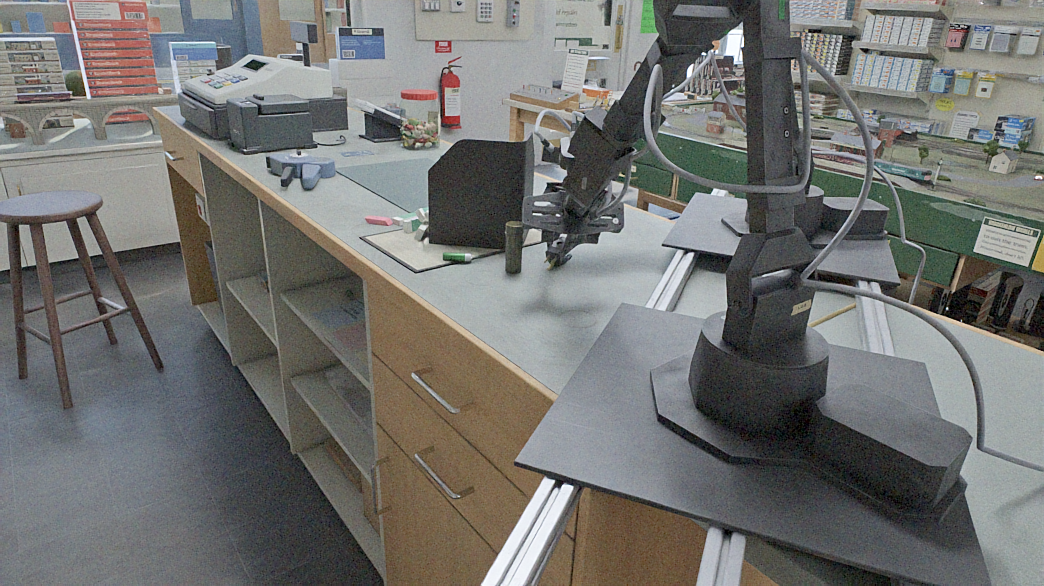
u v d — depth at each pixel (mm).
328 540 1741
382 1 4452
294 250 1682
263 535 1747
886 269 1076
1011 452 692
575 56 3330
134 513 1798
